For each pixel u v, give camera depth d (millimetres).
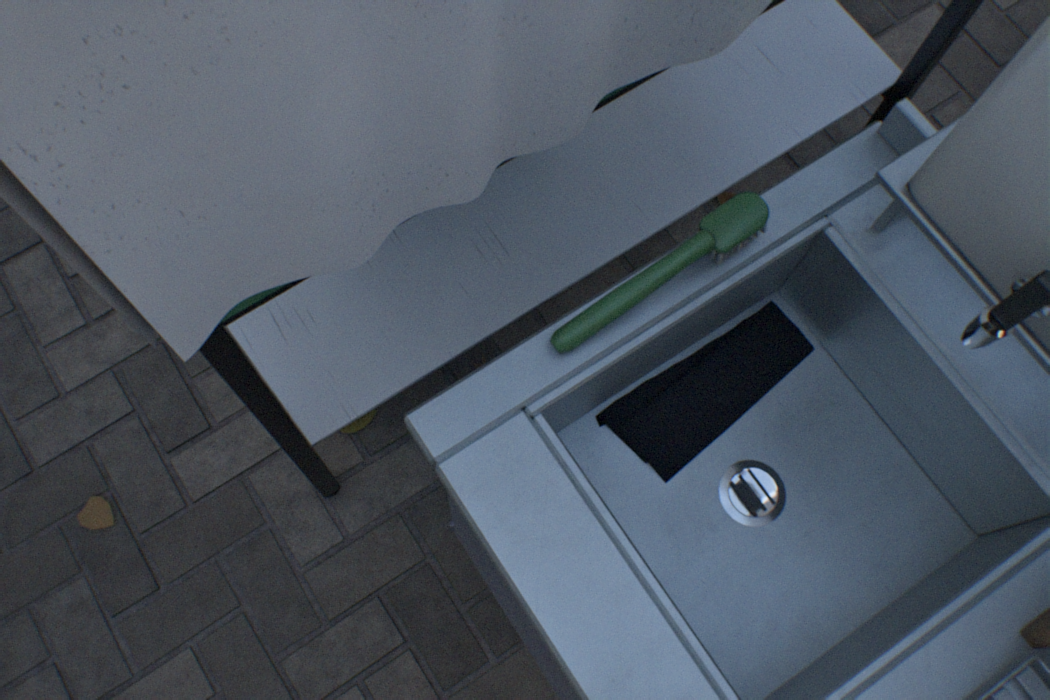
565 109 882
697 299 926
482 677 1620
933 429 973
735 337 1069
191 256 765
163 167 651
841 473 1031
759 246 944
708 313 972
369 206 828
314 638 1640
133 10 514
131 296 727
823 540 1007
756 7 965
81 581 1666
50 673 1613
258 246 804
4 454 1739
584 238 1643
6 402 1773
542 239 1641
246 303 896
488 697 1610
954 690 807
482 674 1624
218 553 1687
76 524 1697
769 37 1786
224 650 1629
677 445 1032
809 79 1756
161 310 774
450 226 1648
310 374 1555
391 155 796
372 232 866
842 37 1787
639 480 1026
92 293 1847
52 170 574
